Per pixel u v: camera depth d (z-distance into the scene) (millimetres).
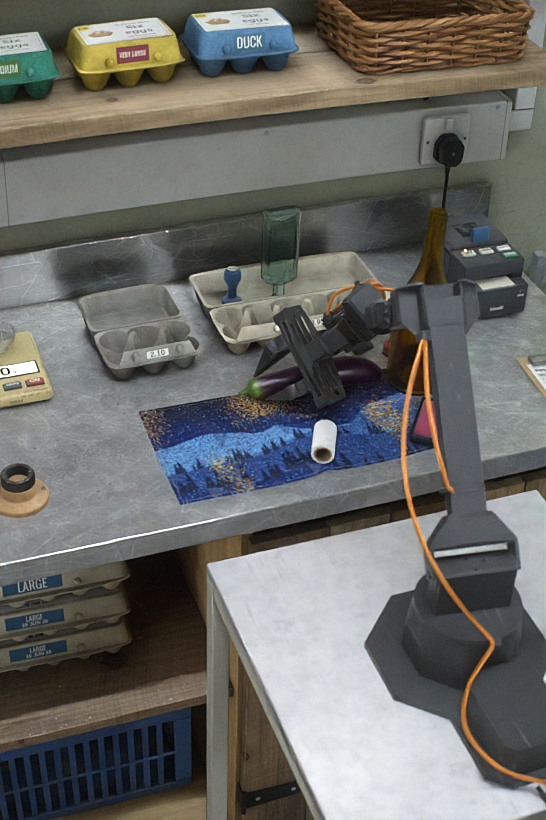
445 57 1852
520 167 2326
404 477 1346
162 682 2001
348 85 1803
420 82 1833
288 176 2078
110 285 2145
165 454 1803
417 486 1797
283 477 1772
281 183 2082
